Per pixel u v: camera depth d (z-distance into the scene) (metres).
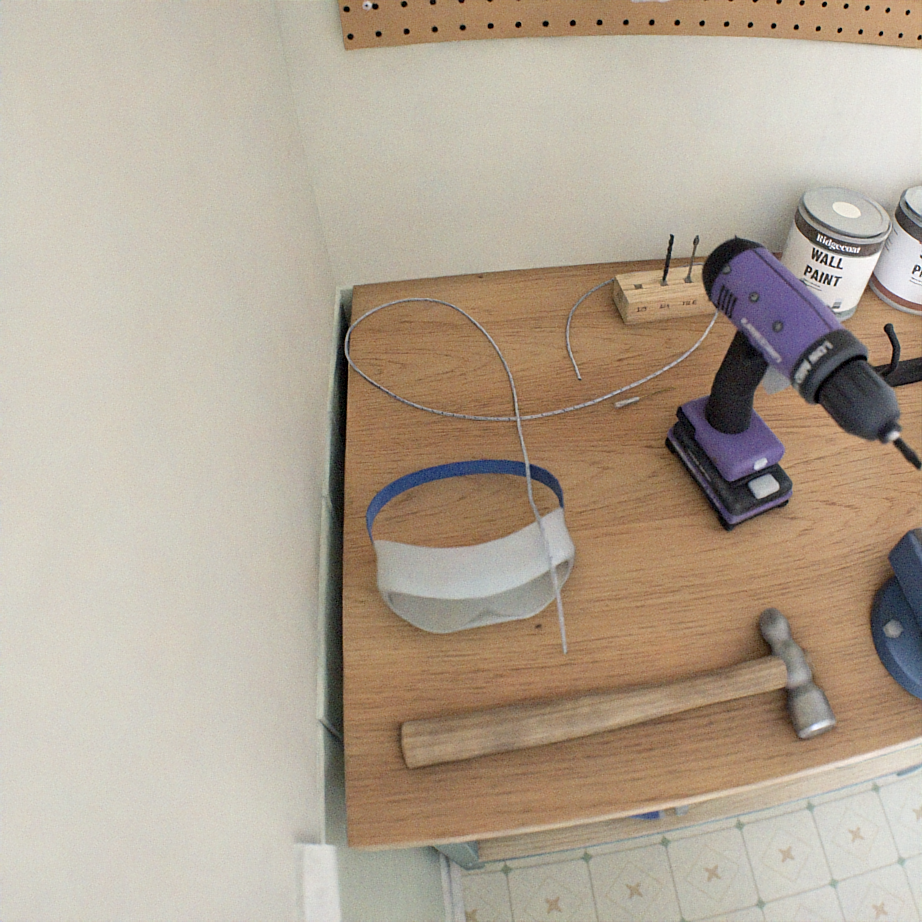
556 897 1.079
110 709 0.199
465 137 0.669
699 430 0.571
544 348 0.719
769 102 0.679
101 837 0.176
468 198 0.725
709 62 0.637
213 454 0.335
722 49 0.628
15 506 0.167
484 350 0.716
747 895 1.071
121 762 0.199
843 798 1.179
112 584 0.216
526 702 0.475
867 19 0.591
